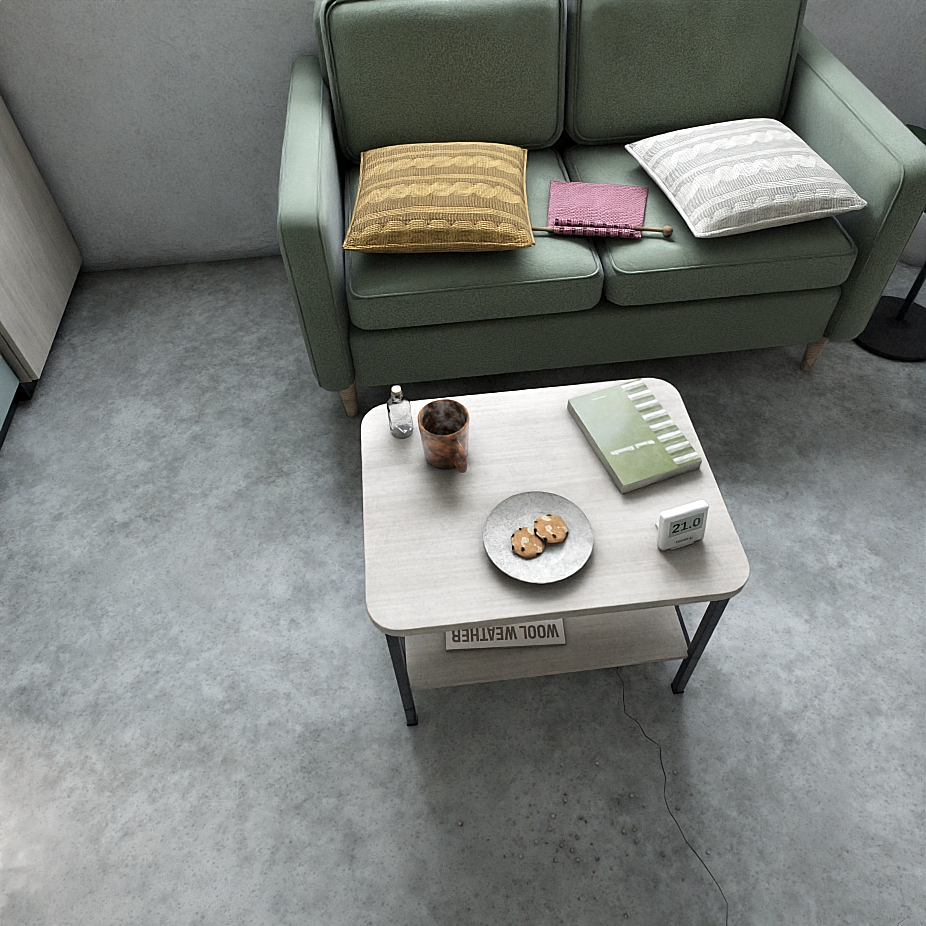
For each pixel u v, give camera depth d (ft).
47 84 6.082
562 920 3.808
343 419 6.078
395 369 5.536
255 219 7.221
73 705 4.602
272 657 4.769
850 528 5.273
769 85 5.681
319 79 5.696
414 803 4.185
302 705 4.563
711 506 3.746
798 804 4.128
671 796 4.172
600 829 4.074
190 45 5.977
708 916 3.801
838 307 5.578
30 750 4.433
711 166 5.044
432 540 3.661
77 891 3.952
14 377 6.039
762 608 4.895
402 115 5.525
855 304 5.473
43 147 6.468
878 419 5.919
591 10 5.291
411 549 3.631
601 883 3.909
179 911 3.880
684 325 5.519
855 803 4.123
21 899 3.935
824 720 4.418
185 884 3.959
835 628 4.790
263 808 4.190
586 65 5.513
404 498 3.830
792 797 4.151
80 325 6.930
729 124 5.402
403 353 5.423
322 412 6.134
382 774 4.290
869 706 4.464
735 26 5.392
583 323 5.393
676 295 5.161
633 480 3.777
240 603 5.024
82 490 5.681
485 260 5.015
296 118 5.252
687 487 3.826
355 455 5.829
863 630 4.776
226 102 6.348
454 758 4.336
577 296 5.070
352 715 4.515
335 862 4.006
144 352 6.666
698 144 5.228
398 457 4.006
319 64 5.860
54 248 6.674
